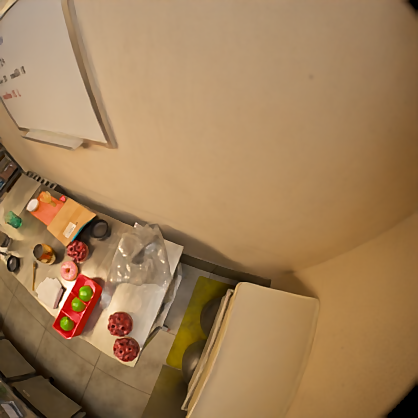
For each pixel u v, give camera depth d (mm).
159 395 610
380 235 330
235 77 223
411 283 161
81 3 150
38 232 725
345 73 141
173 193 580
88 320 530
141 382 943
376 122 161
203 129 331
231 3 132
